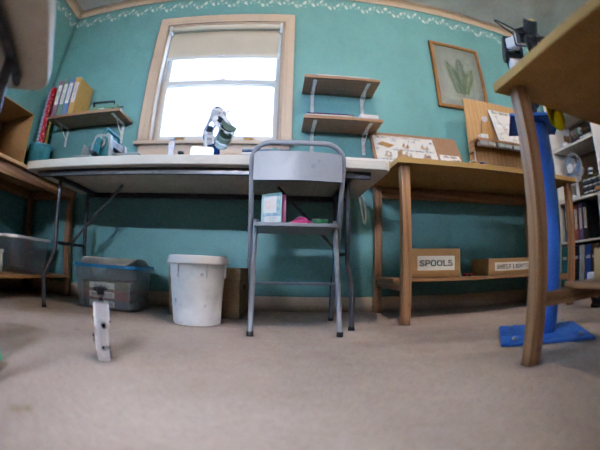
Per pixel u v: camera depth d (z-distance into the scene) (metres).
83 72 2.350
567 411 0.435
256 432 0.524
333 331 1.525
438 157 2.266
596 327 0.994
